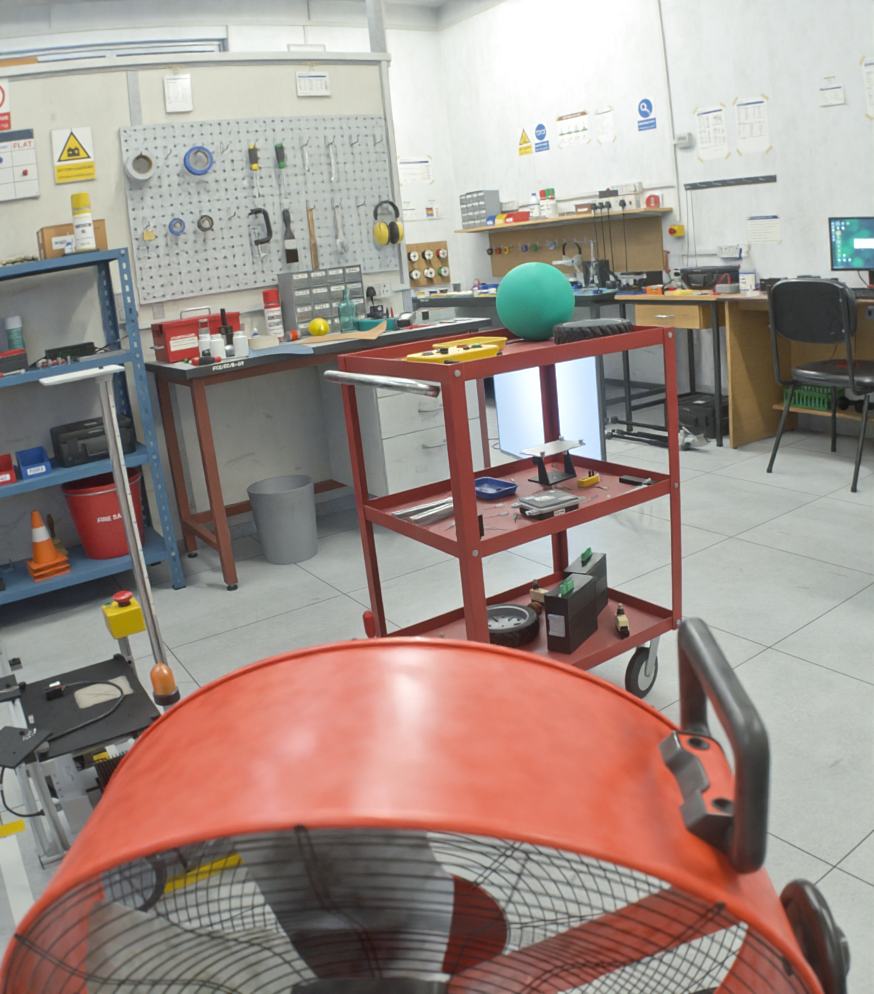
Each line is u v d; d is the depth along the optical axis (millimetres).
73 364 2570
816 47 3617
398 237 3488
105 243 2683
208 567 3105
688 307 4048
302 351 2774
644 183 4813
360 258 3491
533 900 1316
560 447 1957
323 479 3596
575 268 5203
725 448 4054
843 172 3721
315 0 5438
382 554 3071
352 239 3455
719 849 509
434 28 5994
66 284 2854
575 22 4887
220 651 2384
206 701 635
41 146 2697
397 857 599
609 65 4769
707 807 511
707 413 4245
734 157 4234
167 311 3092
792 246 4091
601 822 467
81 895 681
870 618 2144
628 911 561
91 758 1587
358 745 508
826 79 3633
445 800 455
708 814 501
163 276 3040
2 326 2748
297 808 449
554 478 1973
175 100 2931
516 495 1887
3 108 2580
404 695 567
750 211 4249
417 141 6118
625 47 4624
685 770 566
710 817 502
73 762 1406
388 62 3403
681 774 567
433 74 6083
